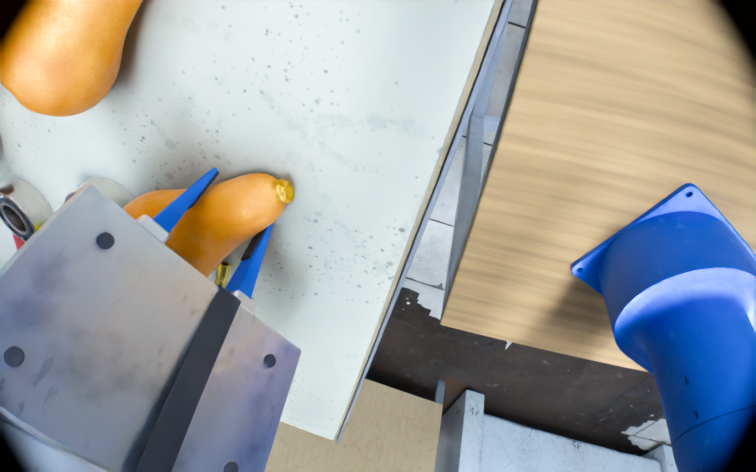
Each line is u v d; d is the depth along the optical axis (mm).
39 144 255
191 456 123
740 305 227
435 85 162
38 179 284
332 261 251
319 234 238
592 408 1792
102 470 94
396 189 201
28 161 273
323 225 232
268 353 168
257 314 318
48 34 131
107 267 120
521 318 408
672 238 262
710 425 177
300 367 359
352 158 196
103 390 107
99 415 103
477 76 159
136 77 197
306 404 413
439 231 1329
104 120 223
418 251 1415
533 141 283
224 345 150
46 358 96
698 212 274
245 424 146
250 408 150
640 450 1958
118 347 115
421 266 1461
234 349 154
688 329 226
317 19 156
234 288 192
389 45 156
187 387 127
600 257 327
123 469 103
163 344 129
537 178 302
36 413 88
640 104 244
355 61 164
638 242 283
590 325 389
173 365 129
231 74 183
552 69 247
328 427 441
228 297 159
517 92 264
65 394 97
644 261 268
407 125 177
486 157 1109
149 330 126
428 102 167
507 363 1719
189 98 198
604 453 1775
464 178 666
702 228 258
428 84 162
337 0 149
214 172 204
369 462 1559
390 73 163
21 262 98
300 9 155
